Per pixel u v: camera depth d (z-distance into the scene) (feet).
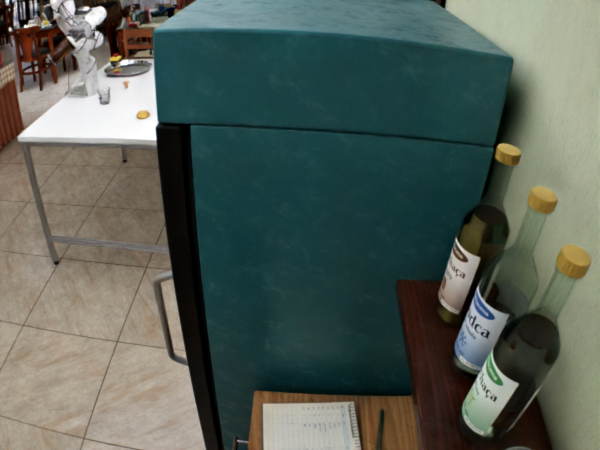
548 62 2.065
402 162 2.496
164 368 7.077
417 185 2.572
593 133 1.686
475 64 2.164
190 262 2.936
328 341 3.312
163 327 3.380
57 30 17.343
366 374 3.532
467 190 2.577
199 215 2.729
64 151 12.938
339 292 3.036
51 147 13.140
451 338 2.283
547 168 2.108
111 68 10.301
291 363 3.470
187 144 2.516
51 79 18.692
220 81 2.271
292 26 2.198
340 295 3.051
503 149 1.873
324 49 2.167
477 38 2.411
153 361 7.169
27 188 11.166
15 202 10.597
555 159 2.027
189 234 2.820
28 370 6.620
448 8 3.757
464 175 2.524
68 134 7.261
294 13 2.511
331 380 3.584
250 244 2.837
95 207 10.632
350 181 2.573
